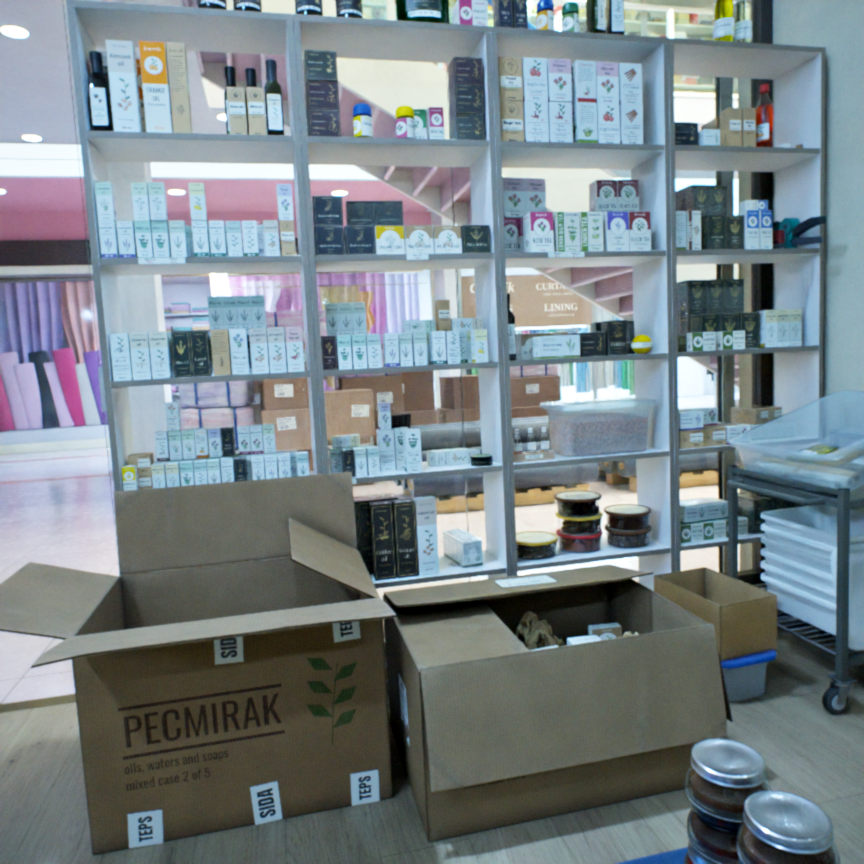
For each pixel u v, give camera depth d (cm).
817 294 232.1
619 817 148.5
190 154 194.9
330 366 197.0
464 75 198.9
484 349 207.3
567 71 206.1
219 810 149.8
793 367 245.2
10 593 155.5
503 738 141.4
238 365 192.2
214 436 197.3
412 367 201.8
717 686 152.8
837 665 183.8
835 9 222.4
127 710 143.5
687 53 219.0
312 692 152.3
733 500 222.3
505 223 215.1
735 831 60.3
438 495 457.3
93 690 141.7
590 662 147.4
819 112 225.8
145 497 184.6
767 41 249.4
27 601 153.3
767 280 258.1
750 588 204.7
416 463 205.2
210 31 189.6
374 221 203.4
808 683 203.0
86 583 172.6
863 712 185.6
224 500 189.3
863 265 218.9
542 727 143.5
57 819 157.5
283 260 190.9
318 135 192.0
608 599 203.4
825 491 184.1
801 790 154.4
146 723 144.7
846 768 161.6
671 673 150.9
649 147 212.7
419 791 149.8
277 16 184.9
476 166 214.9
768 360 261.3
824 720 182.6
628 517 227.6
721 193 230.5
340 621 129.8
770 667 214.3
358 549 212.0
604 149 210.0
